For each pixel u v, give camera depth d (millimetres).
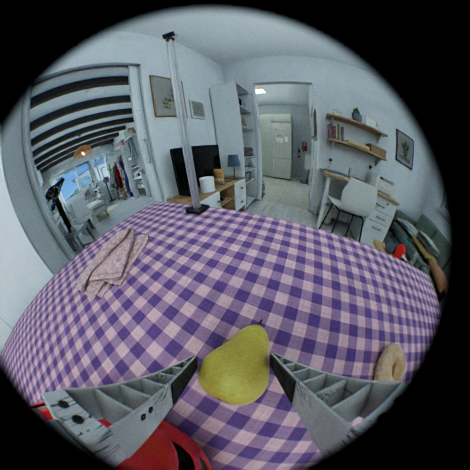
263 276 217
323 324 129
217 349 102
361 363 56
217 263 255
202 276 235
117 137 3373
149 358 129
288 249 257
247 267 237
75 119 986
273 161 3426
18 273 149
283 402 68
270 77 789
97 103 908
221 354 91
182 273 245
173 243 323
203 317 175
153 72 479
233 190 1568
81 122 1145
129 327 165
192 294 208
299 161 3401
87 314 176
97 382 83
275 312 164
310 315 146
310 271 204
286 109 2455
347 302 137
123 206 3401
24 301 161
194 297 203
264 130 3019
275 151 3230
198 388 99
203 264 257
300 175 3672
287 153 3055
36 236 266
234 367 74
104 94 839
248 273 227
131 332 158
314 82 505
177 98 220
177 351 138
